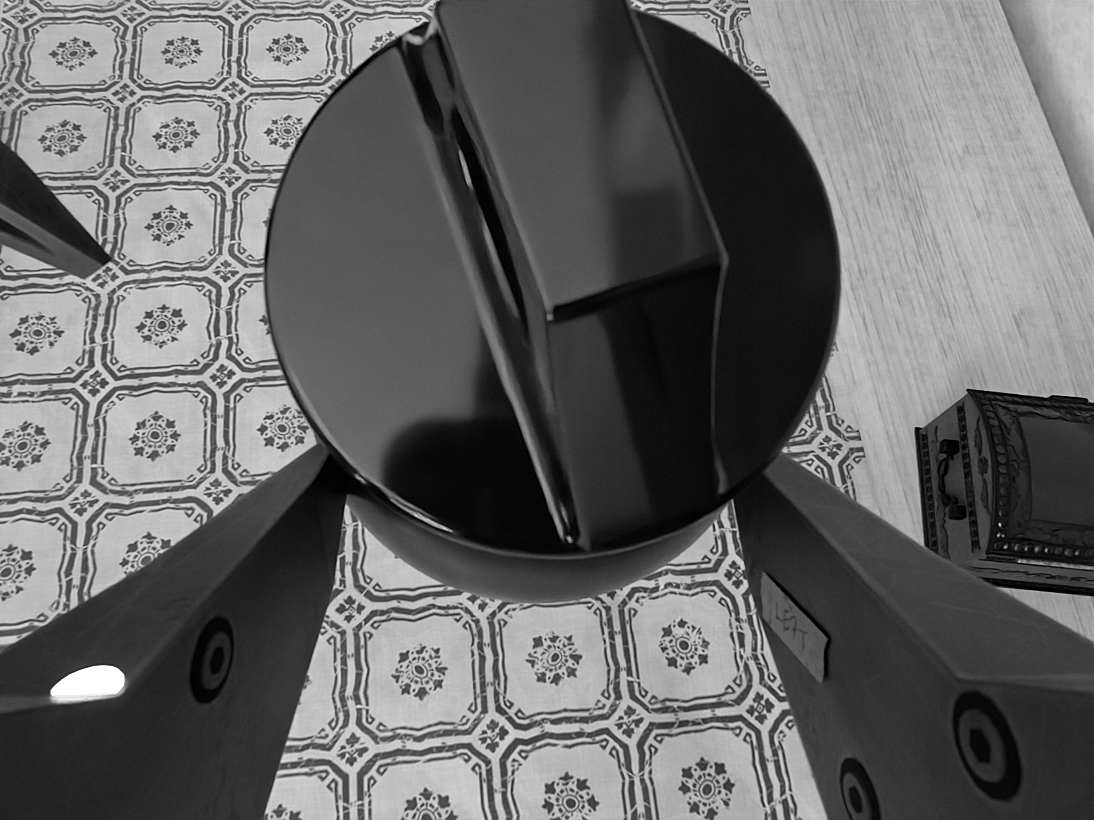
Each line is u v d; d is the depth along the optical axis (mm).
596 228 55
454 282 83
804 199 85
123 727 72
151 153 417
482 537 80
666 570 360
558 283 54
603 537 79
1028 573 350
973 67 483
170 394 371
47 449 358
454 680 337
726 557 364
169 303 388
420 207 83
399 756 325
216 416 369
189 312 387
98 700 69
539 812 321
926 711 78
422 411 81
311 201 83
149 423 366
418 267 83
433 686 335
